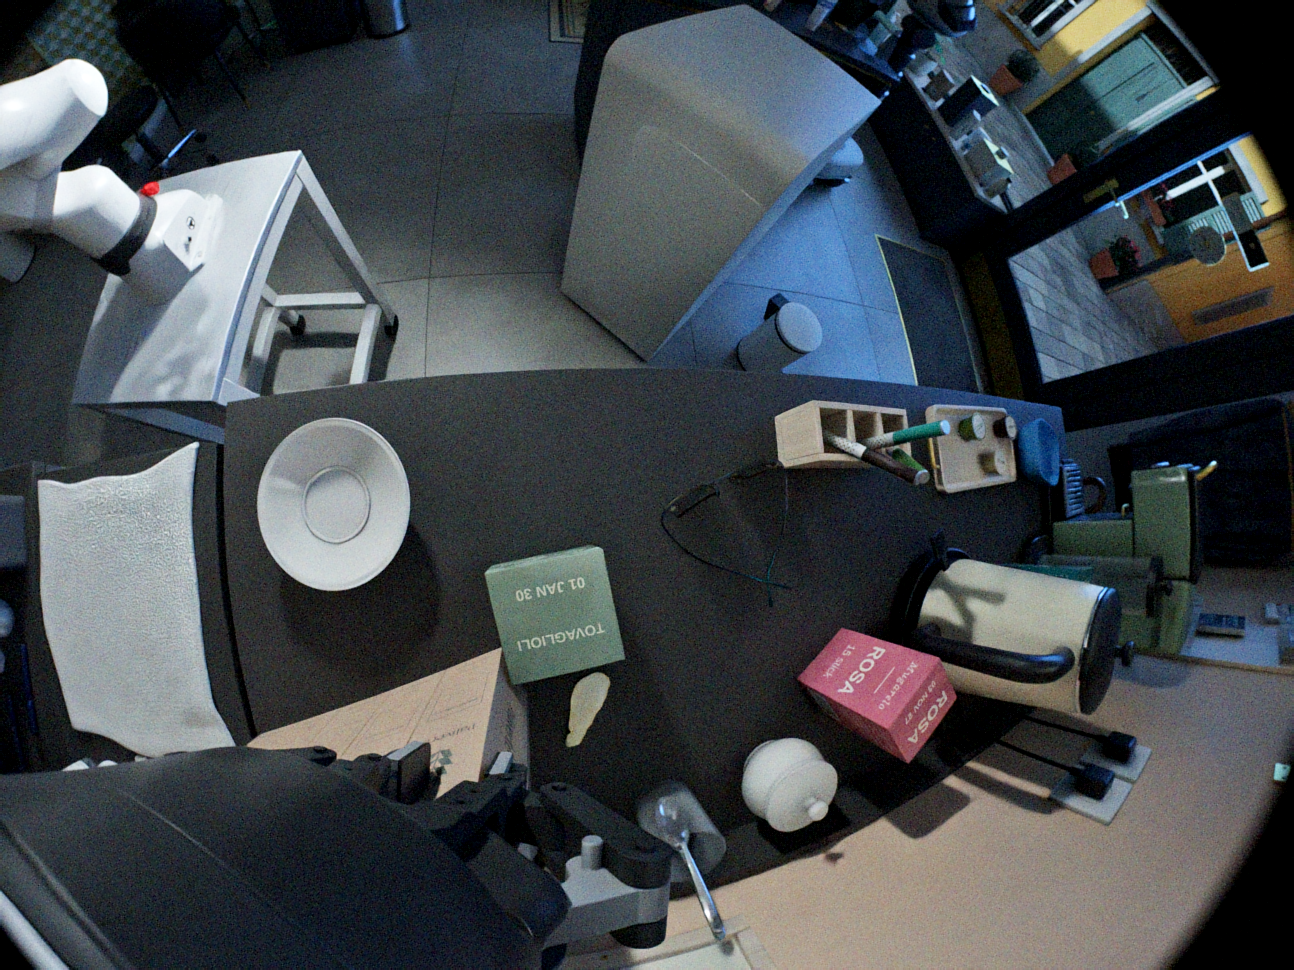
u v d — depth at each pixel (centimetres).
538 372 33.6
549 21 136.3
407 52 122.3
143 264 32.6
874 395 40.1
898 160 161.0
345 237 70.3
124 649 23.8
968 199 129.0
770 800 28.0
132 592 24.6
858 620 37.9
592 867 7.1
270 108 108.9
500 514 32.4
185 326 41.0
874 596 38.5
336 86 115.4
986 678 27.4
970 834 23.7
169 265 36.5
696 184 58.4
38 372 81.2
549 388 33.7
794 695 36.1
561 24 137.4
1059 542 43.3
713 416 36.2
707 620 34.9
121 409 45.4
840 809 33.1
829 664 34.4
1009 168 109.8
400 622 30.3
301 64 111.8
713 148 50.4
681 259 77.4
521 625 27.3
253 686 27.2
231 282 42.7
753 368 132.9
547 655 27.4
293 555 27.7
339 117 115.5
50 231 17.0
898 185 168.8
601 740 32.5
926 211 156.1
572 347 126.8
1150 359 77.0
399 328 117.3
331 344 112.9
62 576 22.2
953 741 37.8
